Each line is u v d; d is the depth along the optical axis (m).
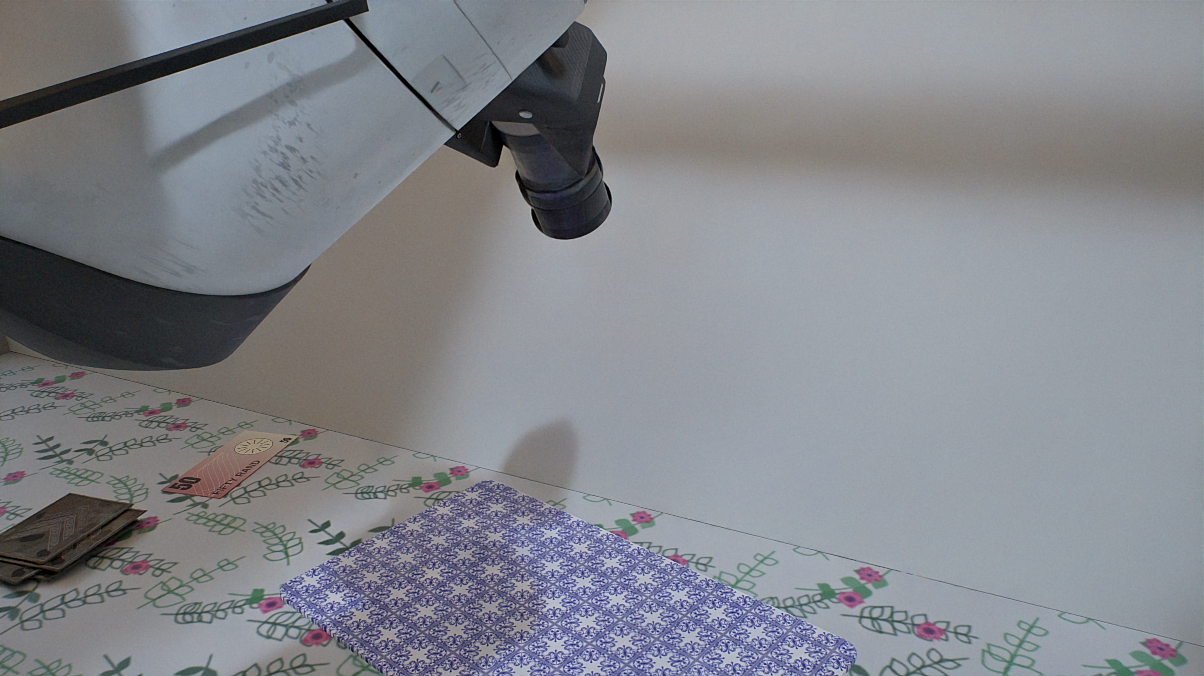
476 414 0.906
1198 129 0.551
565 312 0.815
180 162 0.180
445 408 0.923
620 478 0.847
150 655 0.662
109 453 0.973
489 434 0.906
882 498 0.729
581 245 0.784
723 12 0.662
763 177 0.688
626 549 0.774
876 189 0.652
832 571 0.745
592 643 0.660
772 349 0.731
